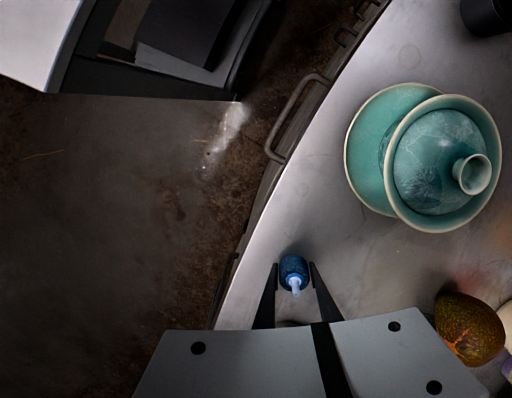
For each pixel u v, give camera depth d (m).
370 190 0.207
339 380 0.063
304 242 0.189
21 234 0.333
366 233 0.219
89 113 0.513
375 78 0.217
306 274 0.170
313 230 0.194
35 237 0.364
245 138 0.862
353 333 0.093
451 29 0.256
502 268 0.321
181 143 0.725
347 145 0.188
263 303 0.118
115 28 0.549
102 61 0.139
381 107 0.210
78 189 0.482
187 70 0.583
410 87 0.215
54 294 0.377
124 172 0.594
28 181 0.365
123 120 0.593
